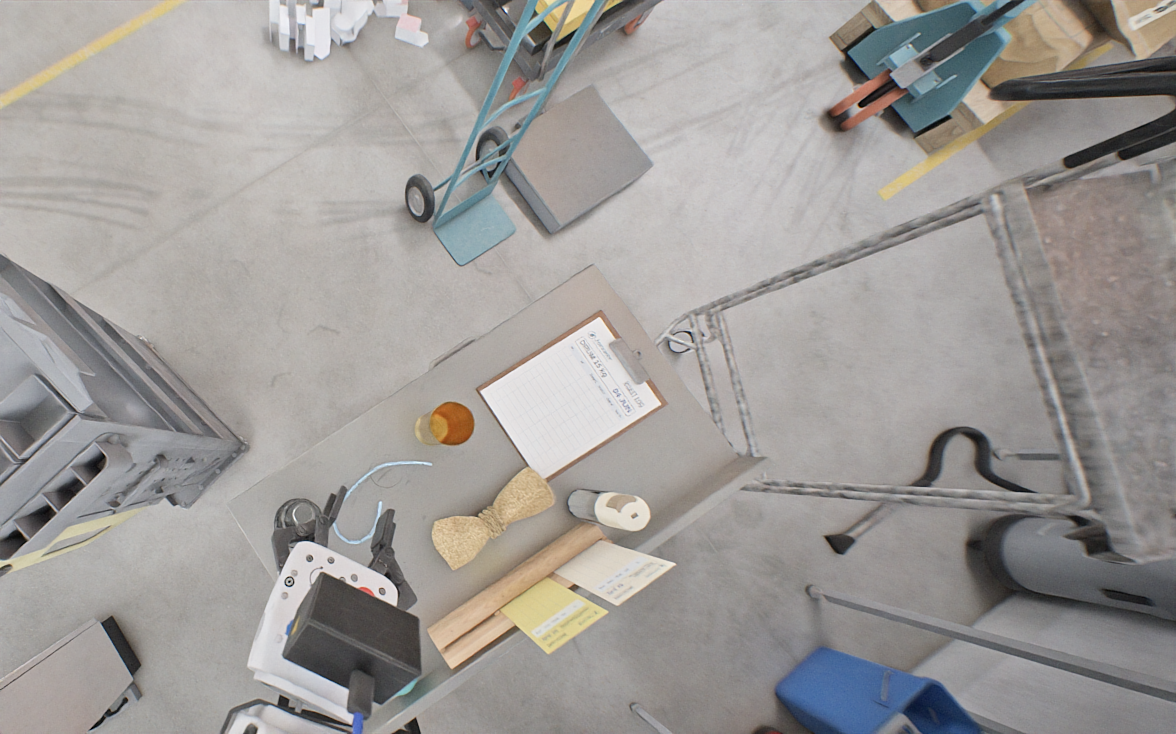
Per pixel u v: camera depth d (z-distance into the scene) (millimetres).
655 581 1474
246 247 1586
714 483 593
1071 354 607
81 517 751
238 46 1662
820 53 1660
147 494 980
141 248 1585
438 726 1430
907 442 1519
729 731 1429
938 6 1481
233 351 1549
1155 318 628
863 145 1624
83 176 1612
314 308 1564
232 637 1457
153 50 1660
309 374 1542
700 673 1446
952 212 746
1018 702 1237
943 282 1574
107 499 792
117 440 593
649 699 1439
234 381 1539
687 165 1617
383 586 267
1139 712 1096
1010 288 696
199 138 1626
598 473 614
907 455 1515
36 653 1452
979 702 1284
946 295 1570
